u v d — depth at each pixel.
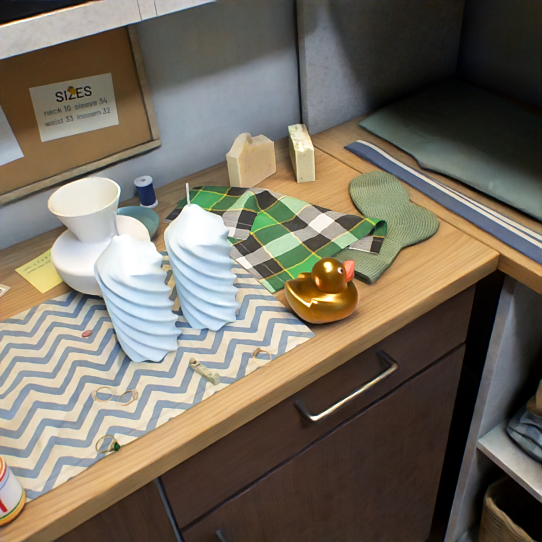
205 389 0.617
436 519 1.391
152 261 0.588
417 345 0.796
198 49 0.869
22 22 0.578
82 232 0.667
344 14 0.949
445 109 1.051
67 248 0.694
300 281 0.677
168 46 0.840
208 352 0.657
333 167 0.947
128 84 0.825
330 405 0.684
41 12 0.595
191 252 0.606
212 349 0.660
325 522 0.913
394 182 0.878
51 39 0.601
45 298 0.755
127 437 0.577
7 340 0.700
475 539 1.247
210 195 0.892
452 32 1.112
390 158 0.945
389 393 0.821
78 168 0.842
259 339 0.666
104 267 0.581
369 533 1.049
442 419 0.975
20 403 0.620
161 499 0.634
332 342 0.655
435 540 1.353
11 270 0.807
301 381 0.636
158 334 0.628
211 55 0.886
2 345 0.694
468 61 1.161
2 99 0.742
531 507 1.281
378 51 1.030
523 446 0.964
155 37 0.823
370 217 0.815
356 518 0.978
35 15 0.588
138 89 0.838
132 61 0.812
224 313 0.675
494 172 0.846
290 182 0.922
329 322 0.679
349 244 0.761
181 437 0.575
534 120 0.996
